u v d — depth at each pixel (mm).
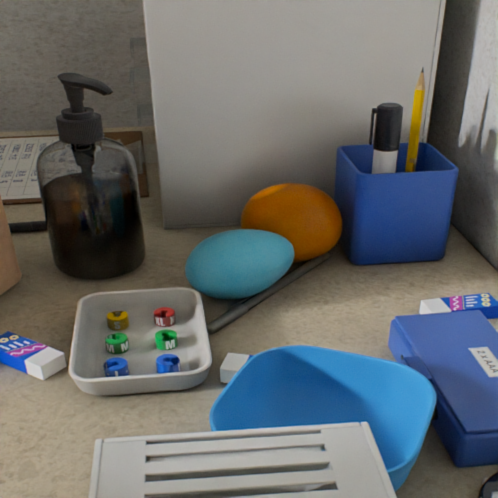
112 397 443
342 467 263
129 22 937
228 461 266
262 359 415
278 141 626
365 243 582
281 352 420
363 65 597
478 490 373
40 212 698
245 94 598
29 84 966
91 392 436
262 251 521
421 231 582
